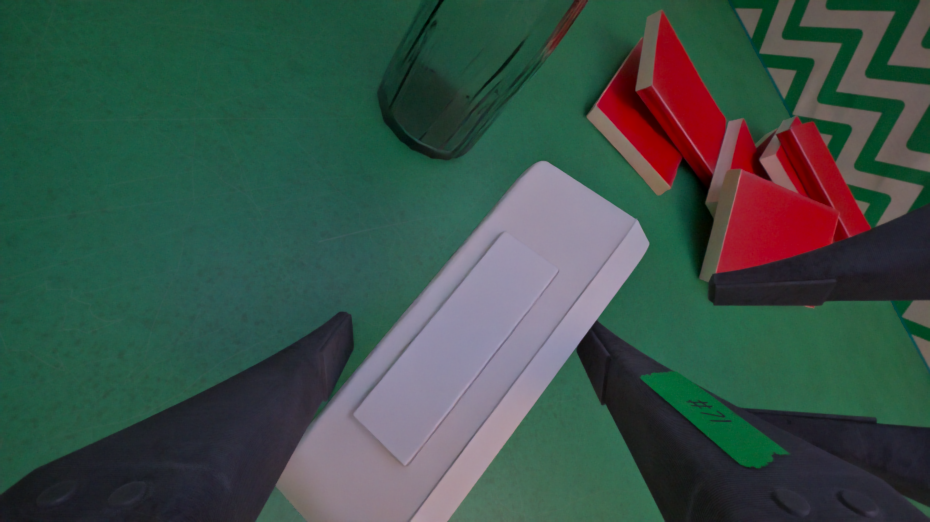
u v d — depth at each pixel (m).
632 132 0.411
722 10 0.727
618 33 0.500
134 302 0.183
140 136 0.205
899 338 0.648
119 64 0.211
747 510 0.061
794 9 0.689
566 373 0.292
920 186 0.623
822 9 0.662
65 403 0.162
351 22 0.296
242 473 0.071
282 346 0.207
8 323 0.161
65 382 0.164
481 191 0.307
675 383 0.093
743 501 0.062
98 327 0.174
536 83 0.384
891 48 0.613
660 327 0.361
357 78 0.283
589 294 0.116
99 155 0.194
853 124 0.665
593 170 0.385
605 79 0.449
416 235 0.267
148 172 0.202
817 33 0.674
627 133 0.405
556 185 0.127
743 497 0.063
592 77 0.437
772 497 0.062
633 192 0.407
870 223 0.677
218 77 0.235
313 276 0.226
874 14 0.619
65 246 0.177
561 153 0.370
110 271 0.182
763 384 0.414
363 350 0.227
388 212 0.262
